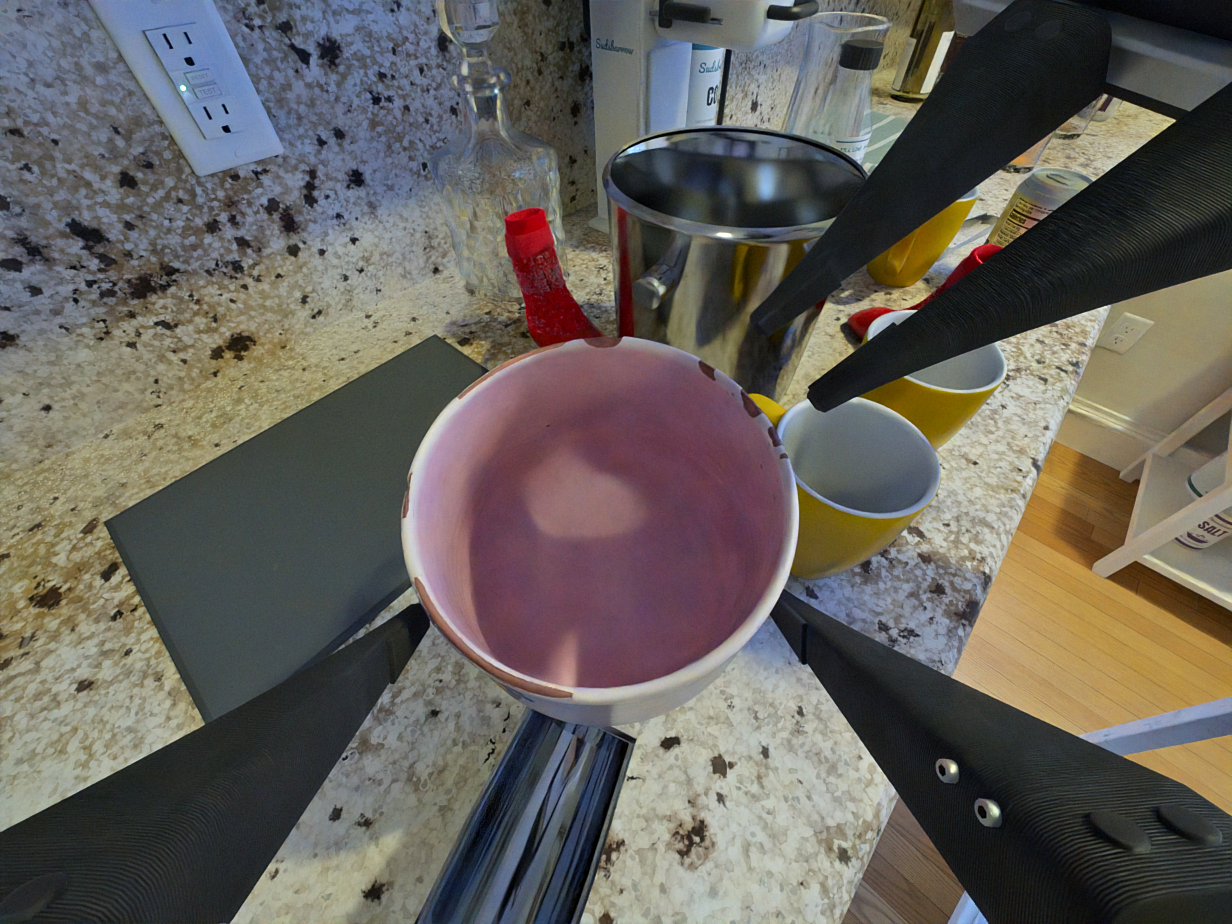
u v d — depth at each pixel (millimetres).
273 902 224
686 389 147
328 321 516
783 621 113
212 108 359
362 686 88
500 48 500
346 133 439
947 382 365
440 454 128
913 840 938
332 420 421
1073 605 1242
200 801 55
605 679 160
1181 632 1194
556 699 93
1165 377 1332
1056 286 81
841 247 110
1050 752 58
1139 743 703
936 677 77
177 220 384
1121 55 91
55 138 316
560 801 248
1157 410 1385
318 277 485
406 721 274
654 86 517
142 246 376
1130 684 1117
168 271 396
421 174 508
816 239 289
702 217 448
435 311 534
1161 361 1319
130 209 361
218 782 58
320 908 223
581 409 170
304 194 439
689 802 250
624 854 236
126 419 427
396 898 226
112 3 302
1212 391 1280
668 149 398
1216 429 1317
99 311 377
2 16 277
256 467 388
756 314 120
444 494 135
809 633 101
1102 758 57
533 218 409
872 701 77
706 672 95
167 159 362
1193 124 74
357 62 417
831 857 235
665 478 195
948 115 102
